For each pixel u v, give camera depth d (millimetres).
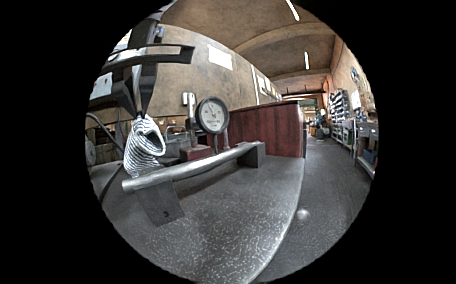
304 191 860
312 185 905
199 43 548
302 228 406
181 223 65
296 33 1025
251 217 76
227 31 1503
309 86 4782
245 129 377
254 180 151
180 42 427
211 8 659
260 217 74
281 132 281
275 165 196
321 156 1685
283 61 2793
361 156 582
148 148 108
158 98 417
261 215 76
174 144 309
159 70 384
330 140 2905
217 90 738
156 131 112
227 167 218
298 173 142
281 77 3991
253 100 1167
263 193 113
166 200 66
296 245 275
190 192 125
